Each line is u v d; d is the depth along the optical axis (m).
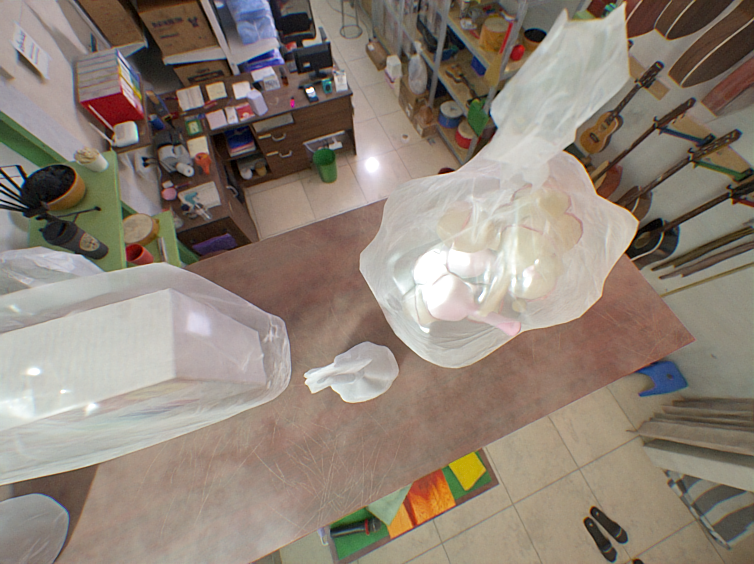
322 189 3.119
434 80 3.063
